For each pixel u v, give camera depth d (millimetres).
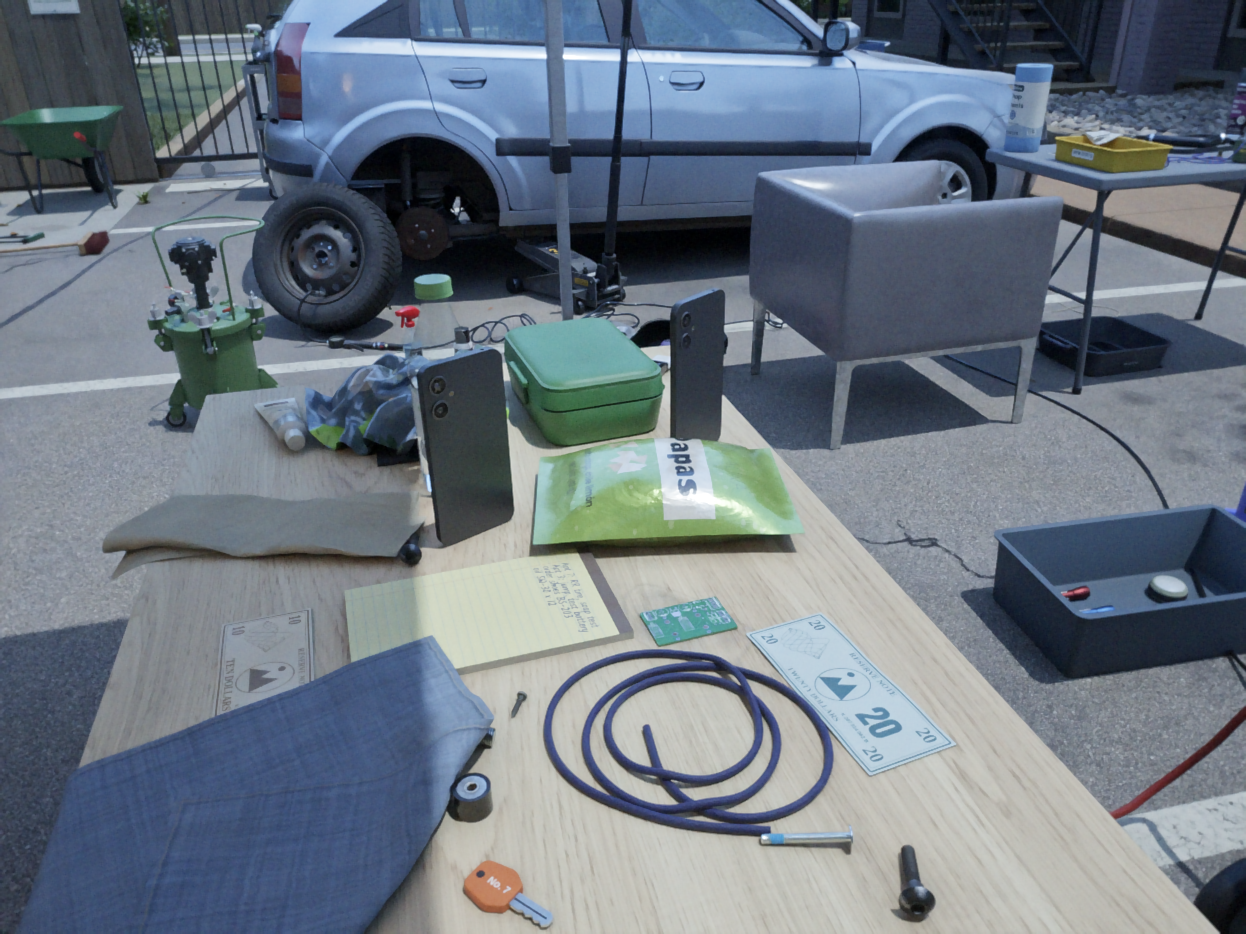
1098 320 3711
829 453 2905
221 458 994
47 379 3569
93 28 6655
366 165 4205
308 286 4622
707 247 5170
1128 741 1796
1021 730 617
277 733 622
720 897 508
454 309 4256
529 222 4249
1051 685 1941
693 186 4349
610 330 1111
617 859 531
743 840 542
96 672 2028
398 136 3927
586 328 1119
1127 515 2205
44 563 2419
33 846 1617
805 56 4301
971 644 2064
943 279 2740
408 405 969
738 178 4387
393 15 3867
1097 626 1891
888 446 2941
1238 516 2457
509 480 850
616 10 4071
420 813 539
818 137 4404
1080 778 1715
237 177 7329
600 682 666
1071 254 4917
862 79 4372
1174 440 2946
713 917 498
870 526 2514
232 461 987
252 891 512
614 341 1077
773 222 3060
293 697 652
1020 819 552
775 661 680
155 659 697
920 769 588
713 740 613
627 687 661
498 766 596
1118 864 523
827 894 509
